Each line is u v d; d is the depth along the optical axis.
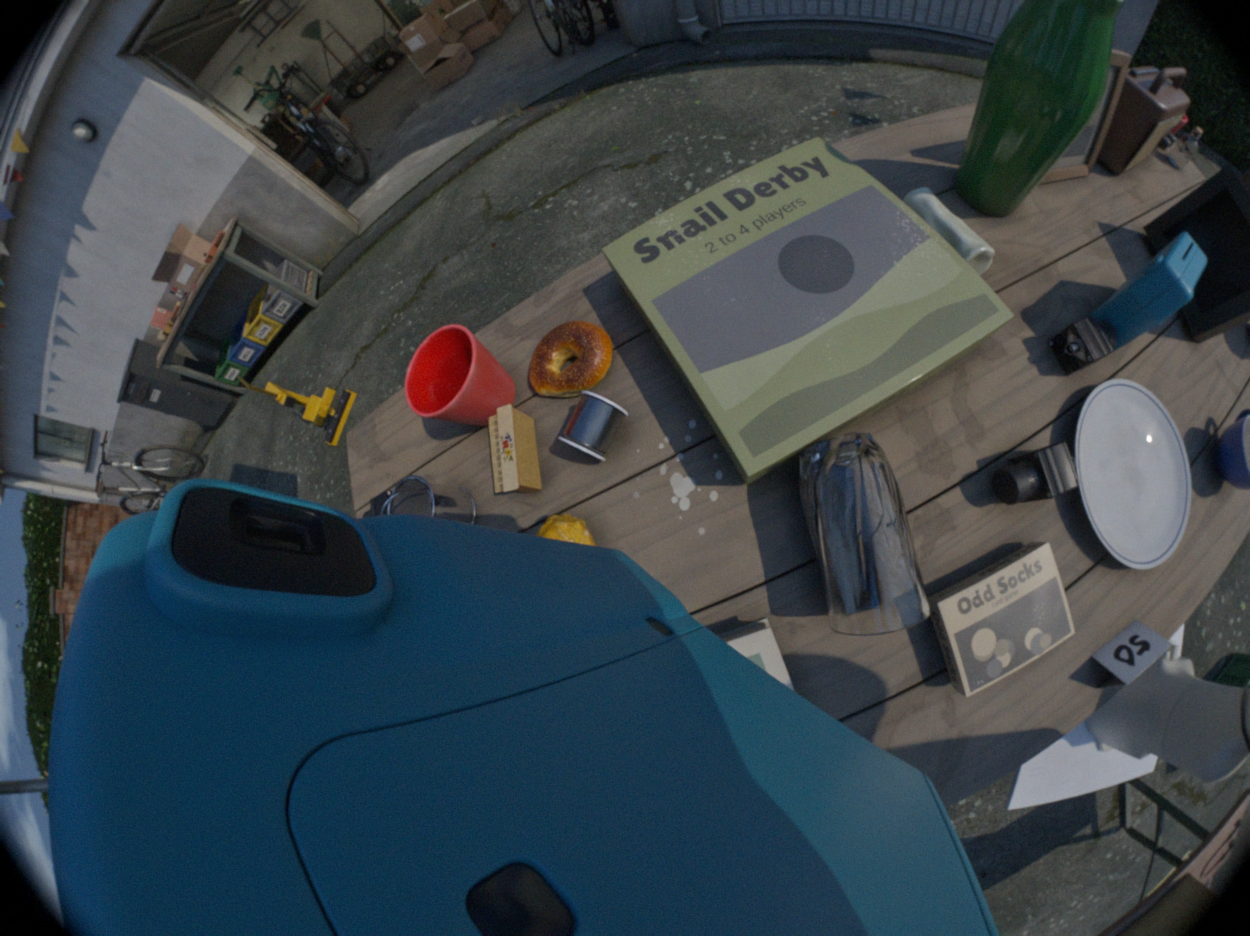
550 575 0.067
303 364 2.011
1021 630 0.207
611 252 0.356
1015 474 0.227
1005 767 0.199
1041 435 0.249
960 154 0.314
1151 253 0.202
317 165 2.943
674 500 0.349
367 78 4.263
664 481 0.356
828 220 0.292
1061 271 0.256
